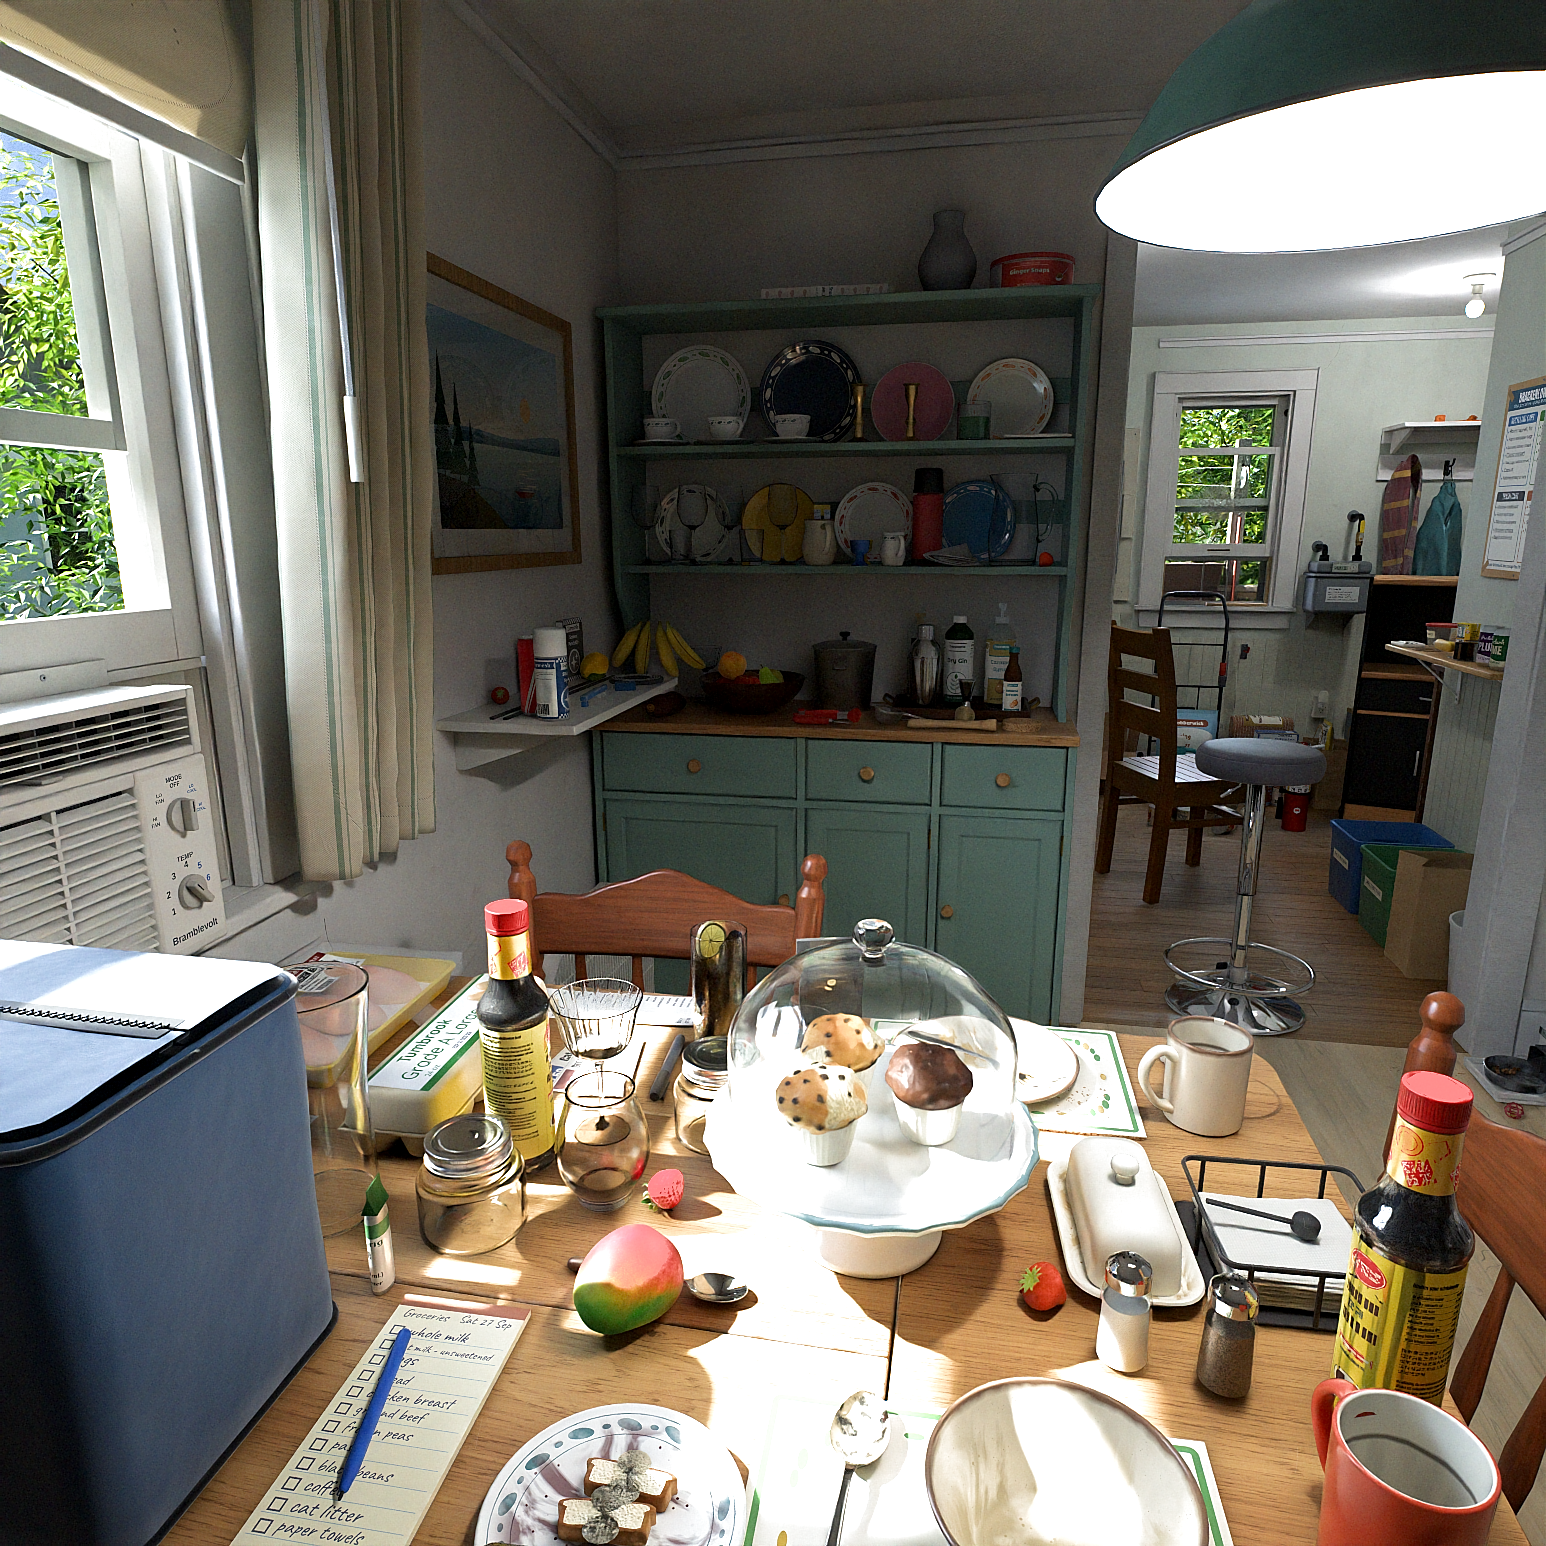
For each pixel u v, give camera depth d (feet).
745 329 8.609
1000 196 8.068
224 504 4.257
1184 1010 9.603
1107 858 13.483
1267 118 2.468
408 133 4.489
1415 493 16.567
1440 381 16.251
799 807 8.195
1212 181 2.567
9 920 3.094
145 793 3.579
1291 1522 2.079
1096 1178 2.898
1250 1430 2.295
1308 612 17.142
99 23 3.249
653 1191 3.014
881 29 6.865
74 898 3.314
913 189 8.178
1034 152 7.951
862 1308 2.664
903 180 8.177
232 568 4.318
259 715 4.501
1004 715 8.108
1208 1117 3.392
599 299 8.358
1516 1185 2.771
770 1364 2.485
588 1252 2.876
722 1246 2.899
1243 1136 3.420
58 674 3.651
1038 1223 2.992
